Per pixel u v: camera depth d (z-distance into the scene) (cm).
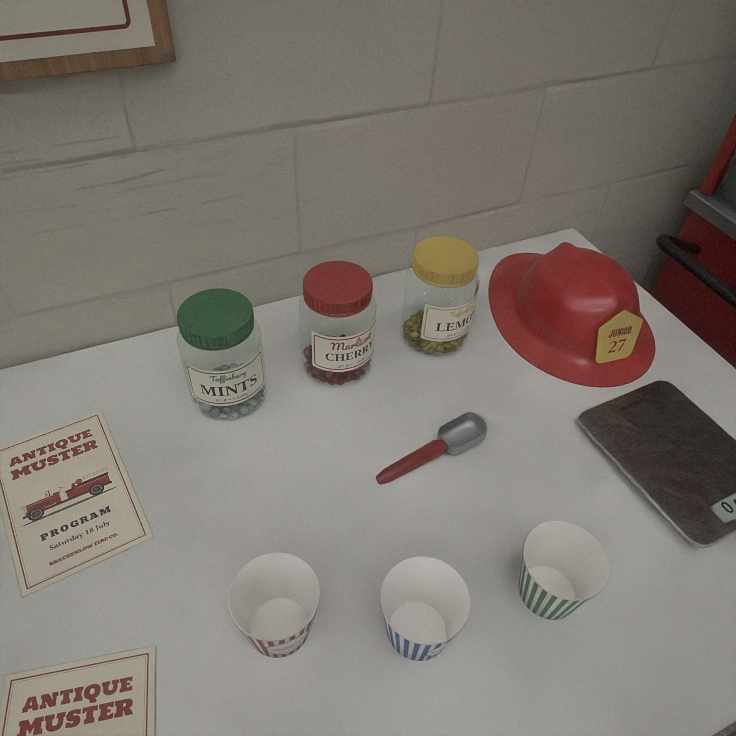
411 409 86.7
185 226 86.4
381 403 87.2
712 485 77.9
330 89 81.8
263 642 57.6
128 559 69.8
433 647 58.5
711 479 78.5
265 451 80.7
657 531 75.2
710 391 91.5
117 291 88.9
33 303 84.7
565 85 97.5
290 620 65.8
